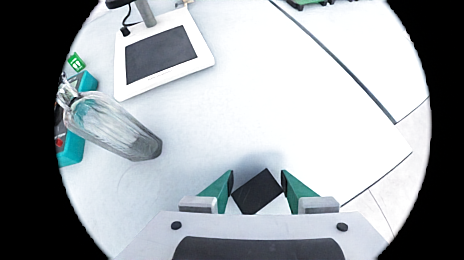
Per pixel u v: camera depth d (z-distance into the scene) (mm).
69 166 221
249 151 223
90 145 237
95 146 236
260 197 163
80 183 209
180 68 268
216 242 63
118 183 209
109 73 311
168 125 247
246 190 167
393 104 247
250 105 257
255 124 241
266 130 236
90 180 211
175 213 100
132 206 195
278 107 253
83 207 193
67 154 198
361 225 79
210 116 251
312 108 249
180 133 240
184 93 274
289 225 86
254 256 55
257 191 166
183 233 82
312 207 101
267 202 161
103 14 459
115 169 218
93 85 284
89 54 353
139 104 269
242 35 339
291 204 140
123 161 223
